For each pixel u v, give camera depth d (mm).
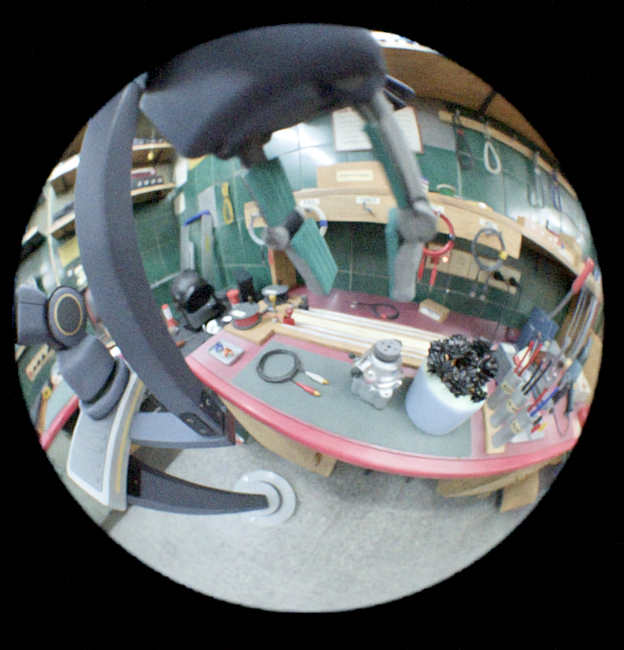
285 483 628
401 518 359
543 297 216
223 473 665
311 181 529
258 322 496
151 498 69
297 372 355
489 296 409
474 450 135
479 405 138
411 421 228
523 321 327
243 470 706
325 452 218
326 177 338
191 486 179
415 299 591
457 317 485
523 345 236
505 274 313
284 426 253
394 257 62
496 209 247
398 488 538
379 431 226
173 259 1155
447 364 181
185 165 683
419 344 374
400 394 281
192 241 1046
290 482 661
